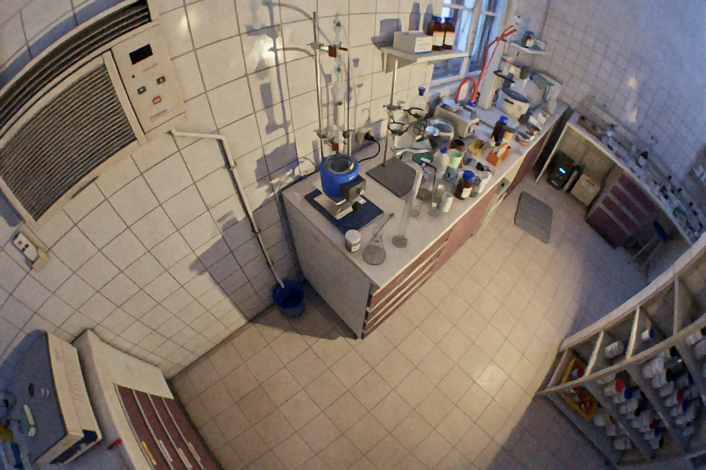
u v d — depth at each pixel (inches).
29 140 10.28
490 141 57.02
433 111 64.77
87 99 13.64
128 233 30.29
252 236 50.55
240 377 61.14
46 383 17.15
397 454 51.16
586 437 45.69
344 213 43.77
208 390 58.40
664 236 60.45
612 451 36.49
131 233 30.70
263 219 49.74
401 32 35.88
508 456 47.84
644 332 30.22
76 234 23.40
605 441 39.34
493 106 73.33
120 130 19.41
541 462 44.87
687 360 15.28
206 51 22.96
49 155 13.88
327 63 35.55
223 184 38.26
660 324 30.32
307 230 48.09
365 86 44.05
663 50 28.34
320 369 63.33
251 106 32.75
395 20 36.20
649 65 40.15
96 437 19.61
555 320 68.75
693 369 13.69
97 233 26.13
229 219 43.66
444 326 69.59
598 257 82.40
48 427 13.65
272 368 63.01
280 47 28.89
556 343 64.47
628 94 58.54
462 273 78.93
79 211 22.40
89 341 29.71
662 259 66.80
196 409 55.11
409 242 41.49
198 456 38.31
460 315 71.28
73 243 23.52
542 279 77.29
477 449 50.22
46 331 23.67
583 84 75.83
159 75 17.94
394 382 61.49
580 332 56.63
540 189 103.40
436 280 77.62
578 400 46.83
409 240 41.70
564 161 97.49
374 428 55.05
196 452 38.93
